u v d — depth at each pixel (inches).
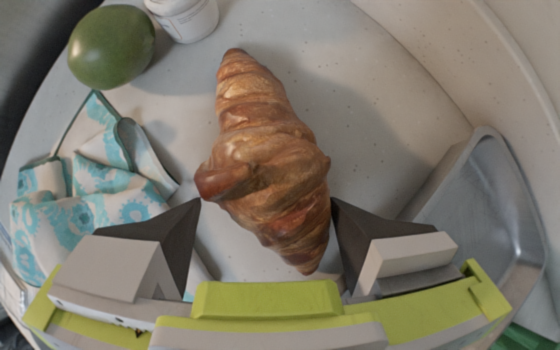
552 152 3.92
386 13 5.63
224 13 6.11
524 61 3.36
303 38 6.24
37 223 4.27
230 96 4.84
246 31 6.16
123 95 6.03
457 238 6.58
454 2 3.64
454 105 6.52
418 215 4.91
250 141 4.28
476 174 6.51
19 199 4.45
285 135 4.43
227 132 4.68
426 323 2.38
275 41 6.21
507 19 3.25
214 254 6.29
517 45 3.34
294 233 4.62
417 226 3.76
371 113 6.39
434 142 6.51
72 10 5.73
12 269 5.81
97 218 5.27
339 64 6.31
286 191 4.25
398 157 6.46
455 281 3.02
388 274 3.12
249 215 4.57
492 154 5.48
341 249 4.73
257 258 6.35
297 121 5.03
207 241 6.27
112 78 4.66
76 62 3.90
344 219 4.61
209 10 5.12
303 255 5.02
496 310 2.23
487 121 5.71
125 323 2.00
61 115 5.90
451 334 2.15
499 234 6.70
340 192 6.40
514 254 6.75
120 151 5.65
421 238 3.32
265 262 6.36
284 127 4.54
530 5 2.43
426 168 6.51
